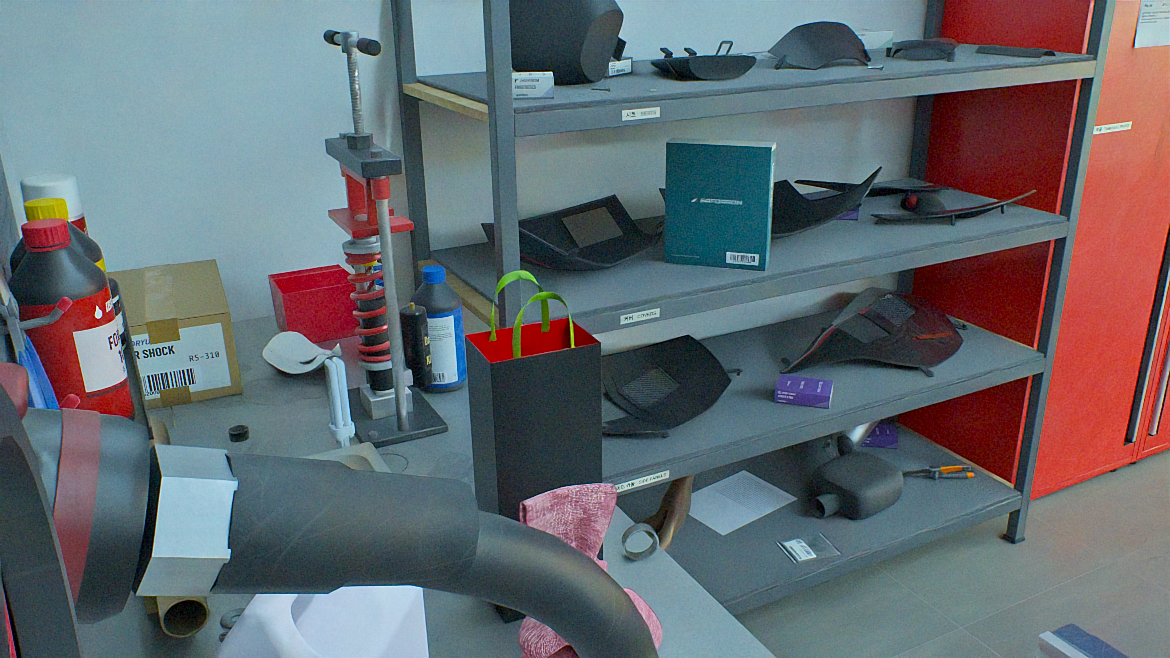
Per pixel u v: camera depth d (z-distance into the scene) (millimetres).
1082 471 3054
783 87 1926
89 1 1822
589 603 153
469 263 2174
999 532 2878
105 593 111
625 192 2505
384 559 132
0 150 1626
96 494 109
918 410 3179
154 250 2015
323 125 2095
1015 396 2819
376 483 135
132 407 1025
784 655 2390
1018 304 2751
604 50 1849
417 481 140
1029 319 2727
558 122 1716
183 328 1651
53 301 927
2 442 66
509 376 1017
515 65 1972
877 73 2048
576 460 1087
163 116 1943
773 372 2521
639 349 2588
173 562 117
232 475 123
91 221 1942
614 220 2286
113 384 988
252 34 1972
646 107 1790
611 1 1818
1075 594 2598
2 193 1239
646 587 1184
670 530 2523
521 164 2343
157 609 1153
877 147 2863
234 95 1992
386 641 751
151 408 1673
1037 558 2753
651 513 2690
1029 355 2600
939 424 3107
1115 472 3196
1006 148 2691
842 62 2259
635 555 1242
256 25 1970
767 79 1981
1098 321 2839
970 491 2774
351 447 1471
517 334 1010
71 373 954
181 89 1943
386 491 135
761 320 2865
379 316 1553
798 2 2570
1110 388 2980
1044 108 2563
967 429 3005
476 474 1130
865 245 2260
